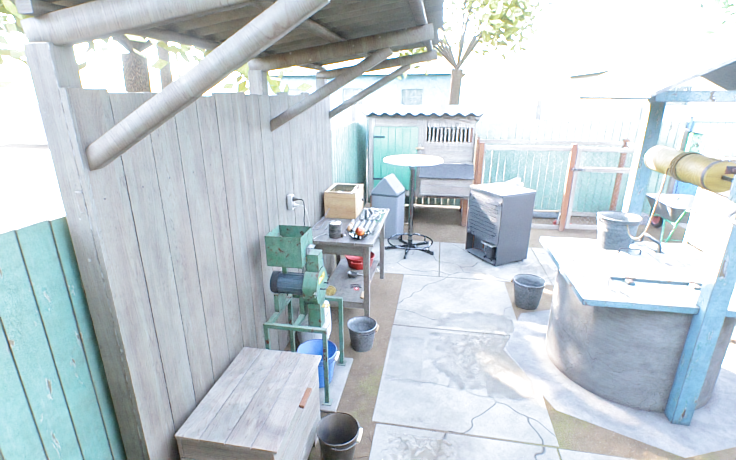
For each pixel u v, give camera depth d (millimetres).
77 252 1367
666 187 6321
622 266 2705
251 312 2489
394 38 2306
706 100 1872
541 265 4654
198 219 1877
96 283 1395
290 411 1820
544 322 3483
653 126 2902
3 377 1199
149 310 1584
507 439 2308
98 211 1318
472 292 4018
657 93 1783
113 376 1526
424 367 2917
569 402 2579
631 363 2456
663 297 2330
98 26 1120
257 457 1663
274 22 1035
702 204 3446
